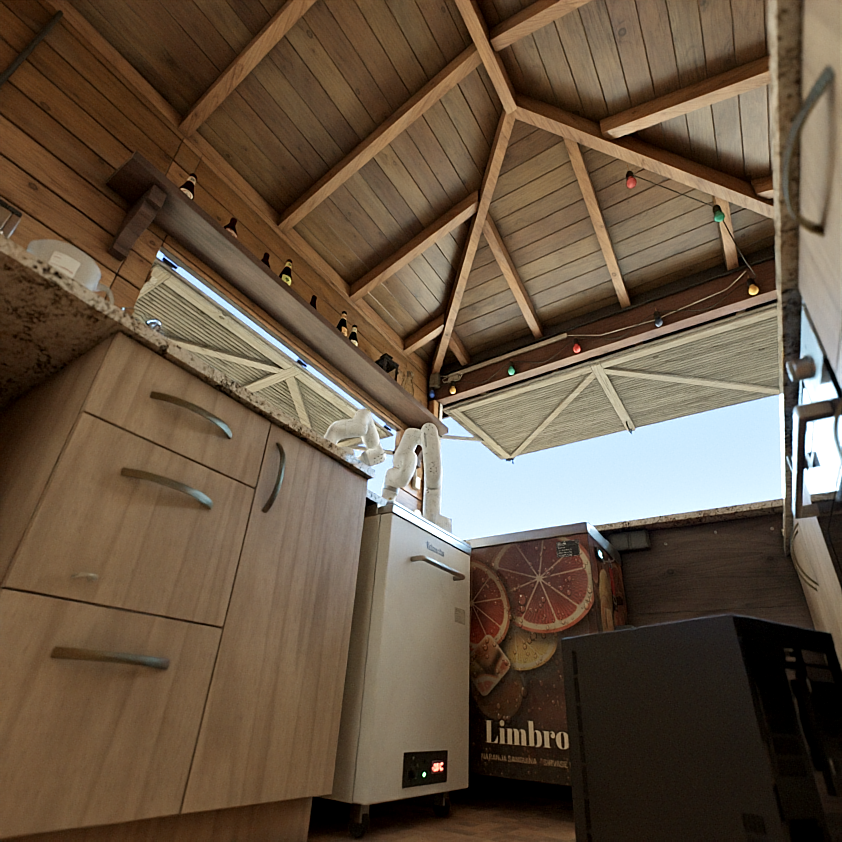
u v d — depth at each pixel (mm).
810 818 662
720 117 2110
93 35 1823
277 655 1126
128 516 916
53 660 773
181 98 2060
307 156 2323
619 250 2696
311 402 2776
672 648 834
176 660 932
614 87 2121
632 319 2774
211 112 2039
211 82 2036
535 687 1754
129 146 1847
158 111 1998
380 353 3020
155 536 950
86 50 1784
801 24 482
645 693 860
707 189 2290
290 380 2561
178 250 1932
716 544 2094
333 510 1389
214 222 1874
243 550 1110
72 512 840
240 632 1059
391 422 2956
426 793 1418
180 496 1011
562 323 3087
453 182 2545
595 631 1720
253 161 2297
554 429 3694
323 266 2721
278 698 1103
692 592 2070
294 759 1104
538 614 1857
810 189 583
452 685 1652
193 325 2253
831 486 874
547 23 1895
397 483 2128
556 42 2028
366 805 1280
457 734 1614
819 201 563
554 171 2474
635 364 2933
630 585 2218
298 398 2713
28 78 1587
